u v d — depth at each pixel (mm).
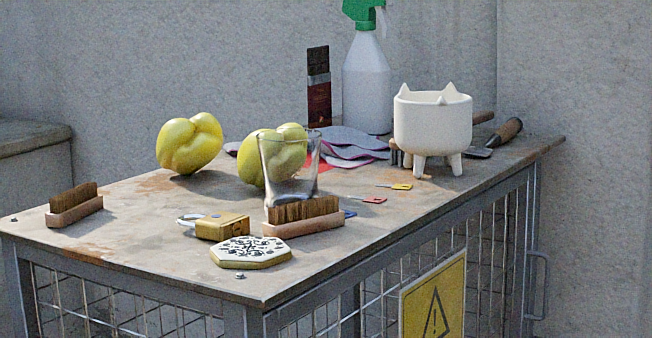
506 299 1694
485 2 1652
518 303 1581
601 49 1496
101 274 1001
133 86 2181
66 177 2348
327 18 1844
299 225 1025
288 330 980
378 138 1513
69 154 2349
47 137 2253
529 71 1578
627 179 1518
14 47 2415
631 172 1512
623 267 1553
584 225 1579
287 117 1945
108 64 2215
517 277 1572
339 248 987
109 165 2288
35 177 2257
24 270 1104
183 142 1262
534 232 1574
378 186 1234
